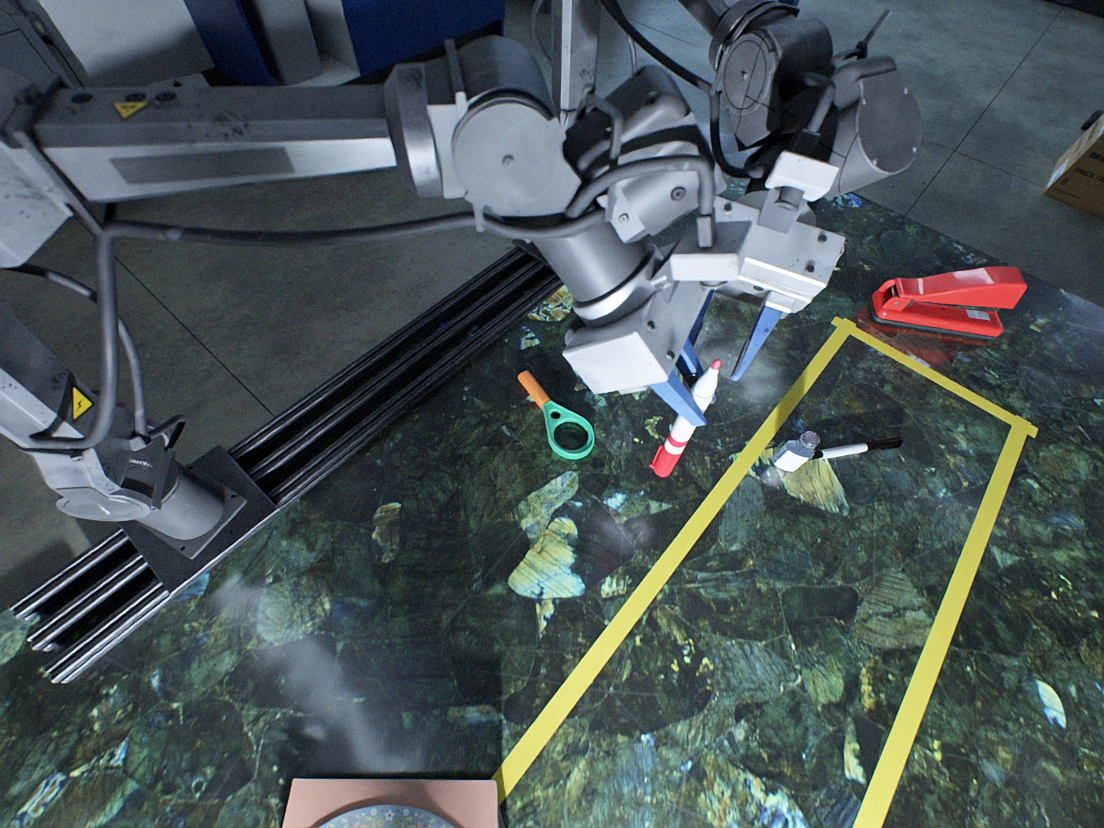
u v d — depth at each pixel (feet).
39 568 4.109
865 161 1.008
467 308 2.498
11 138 0.637
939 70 9.772
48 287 5.721
